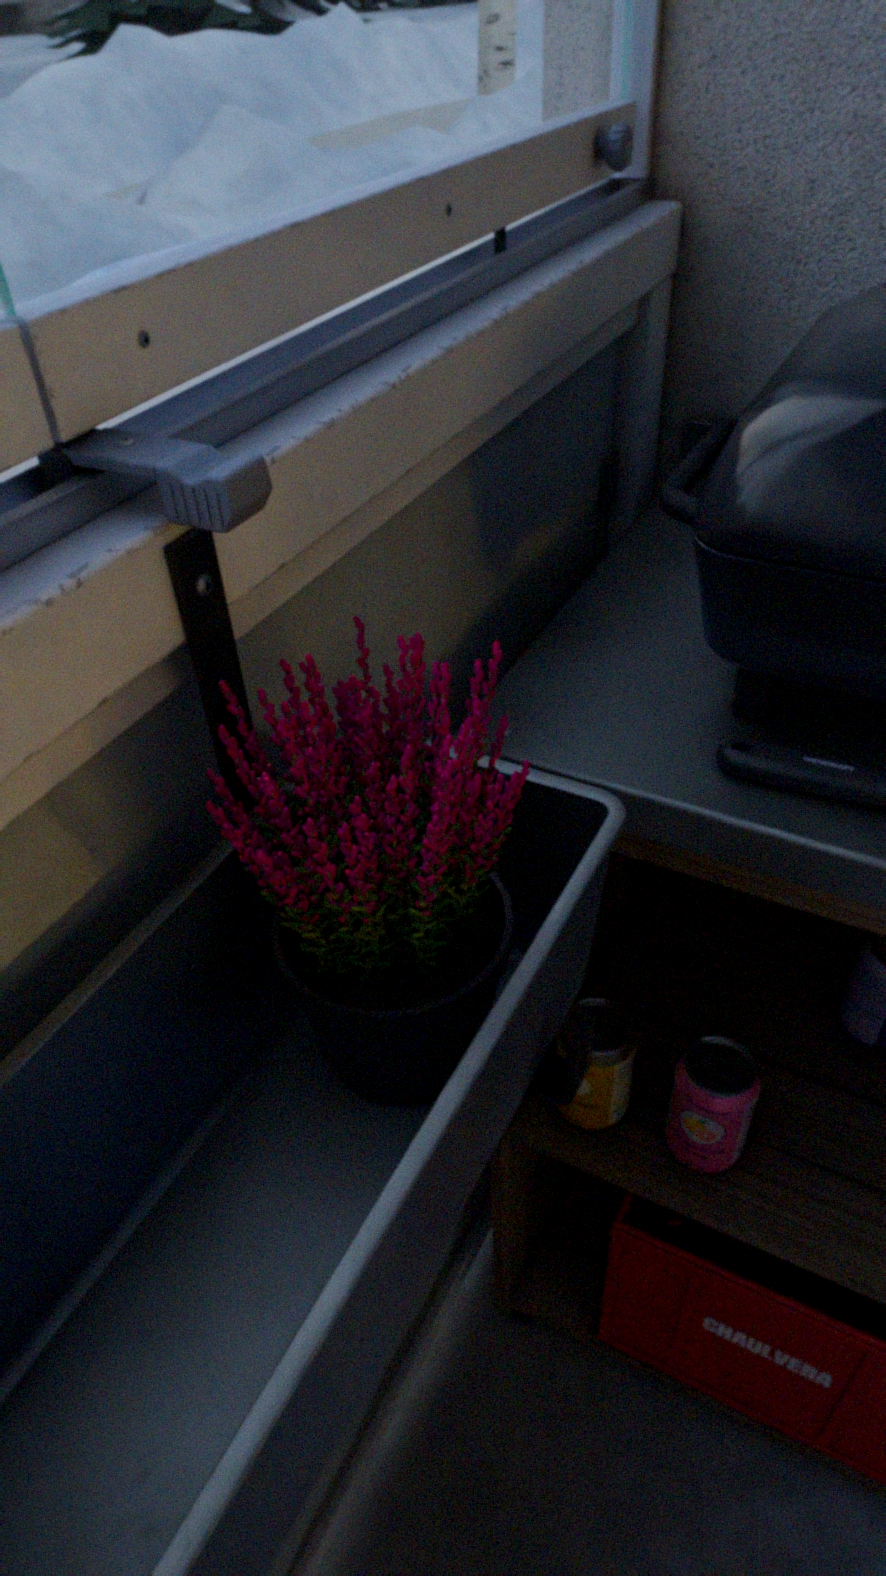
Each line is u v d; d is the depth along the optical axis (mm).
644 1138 852
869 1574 955
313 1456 324
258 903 451
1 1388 367
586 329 656
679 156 742
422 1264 377
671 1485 1020
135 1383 368
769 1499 1006
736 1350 926
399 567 571
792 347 784
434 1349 1131
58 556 341
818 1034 923
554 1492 1020
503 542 692
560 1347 1127
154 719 420
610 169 705
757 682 563
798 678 527
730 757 539
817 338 539
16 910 379
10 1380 370
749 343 797
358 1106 453
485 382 550
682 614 678
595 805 442
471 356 527
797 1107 867
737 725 580
